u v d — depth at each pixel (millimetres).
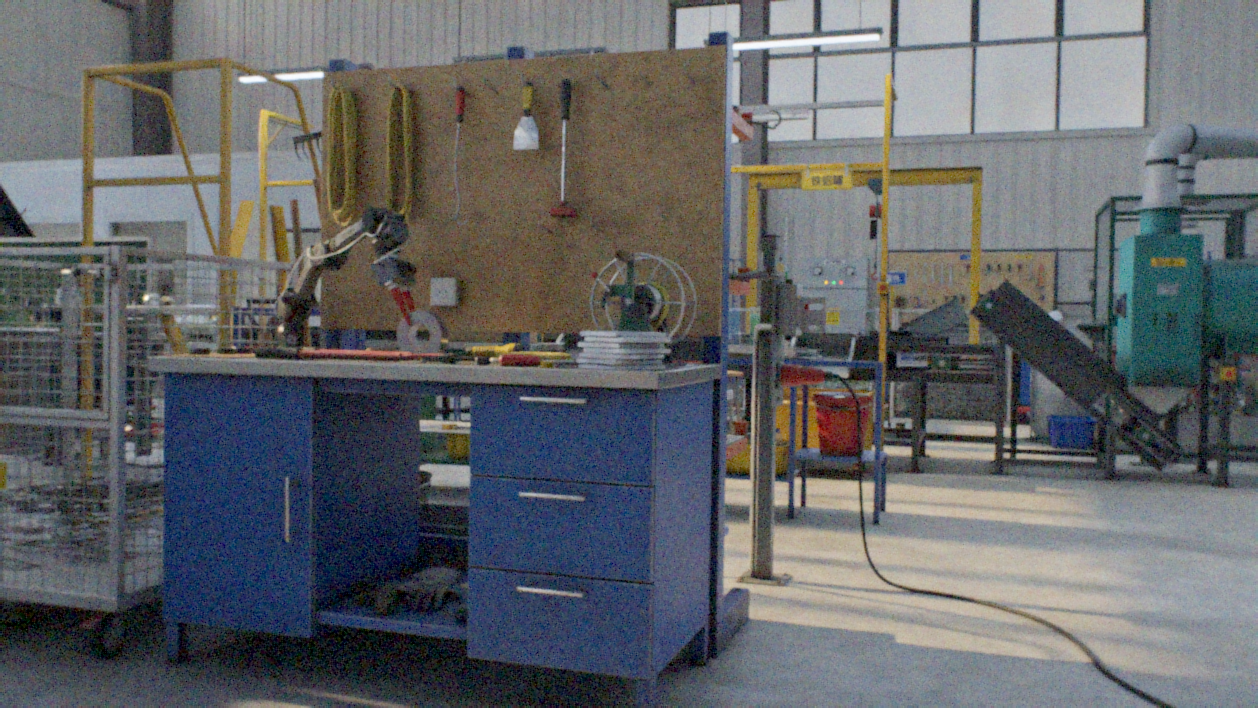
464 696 2711
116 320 2888
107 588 2991
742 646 3176
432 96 3272
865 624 3435
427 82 3276
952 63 13392
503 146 3200
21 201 12499
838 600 3734
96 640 2911
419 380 2615
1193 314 6741
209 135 16737
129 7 16363
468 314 3245
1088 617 3564
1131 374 6858
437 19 15467
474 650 2623
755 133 13551
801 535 4901
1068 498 6132
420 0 15547
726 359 3089
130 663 2928
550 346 5946
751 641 3228
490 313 3222
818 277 13182
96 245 9295
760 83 13495
